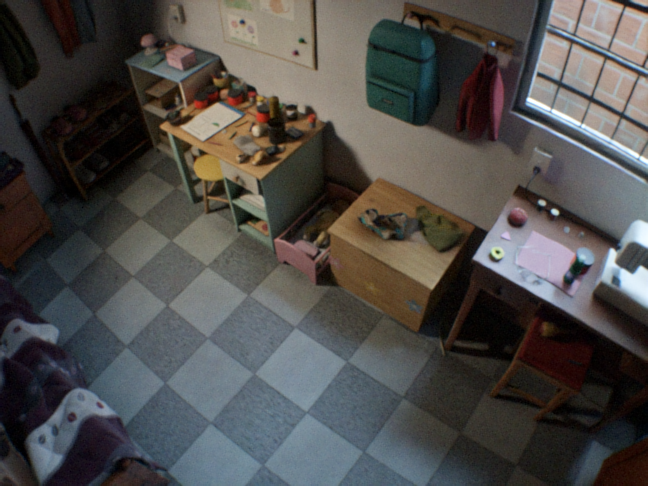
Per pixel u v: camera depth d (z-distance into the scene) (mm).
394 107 1610
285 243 2221
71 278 2362
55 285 2334
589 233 1549
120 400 1950
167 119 2170
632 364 1313
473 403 1933
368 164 2212
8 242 2223
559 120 1438
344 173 2374
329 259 2305
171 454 1809
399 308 2076
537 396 1933
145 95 2613
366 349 2108
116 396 1961
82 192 2658
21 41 1932
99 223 2602
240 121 2201
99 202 2708
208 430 1881
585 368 1535
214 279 2349
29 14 1974
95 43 2454
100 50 2517
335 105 2066
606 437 1778
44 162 2478
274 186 2107
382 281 2010
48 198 2752
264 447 1839
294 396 1977
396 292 2000
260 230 2440
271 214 2207
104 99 2511
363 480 1751
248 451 1828
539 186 1662
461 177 1897
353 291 2237
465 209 2010
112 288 2321
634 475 1297
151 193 2735
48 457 1295
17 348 1545
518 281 1431
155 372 2040
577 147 1433
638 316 1307
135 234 2541
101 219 2621
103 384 1994
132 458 1413
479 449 1806
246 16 1958
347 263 2091
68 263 2425
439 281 1905
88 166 2791
